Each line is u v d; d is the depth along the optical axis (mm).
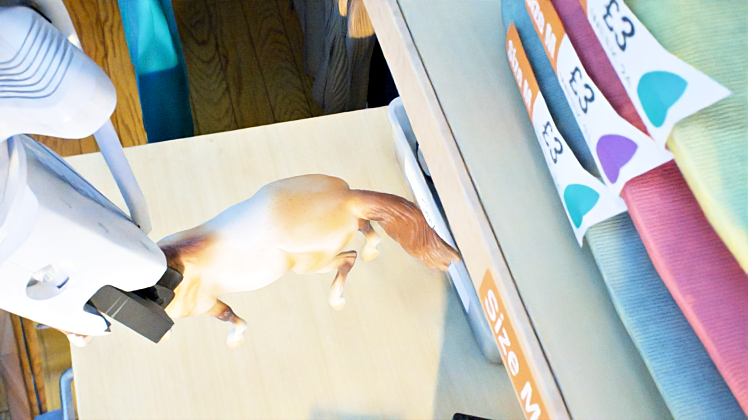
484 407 692
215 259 503
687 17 207
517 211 270
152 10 837
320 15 1121
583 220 249
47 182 352
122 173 402
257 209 505
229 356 700
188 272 497
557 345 247
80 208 359
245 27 1981
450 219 289
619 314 246
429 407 689
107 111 314
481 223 266
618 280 241
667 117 197
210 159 804
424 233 552
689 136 195
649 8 209
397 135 760
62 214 339
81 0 1992
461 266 690
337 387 692
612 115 226
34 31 309
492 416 688
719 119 197
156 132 970
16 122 311
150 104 930
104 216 381
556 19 243
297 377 695
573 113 264
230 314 569
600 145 230
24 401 1464
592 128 233
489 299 266
